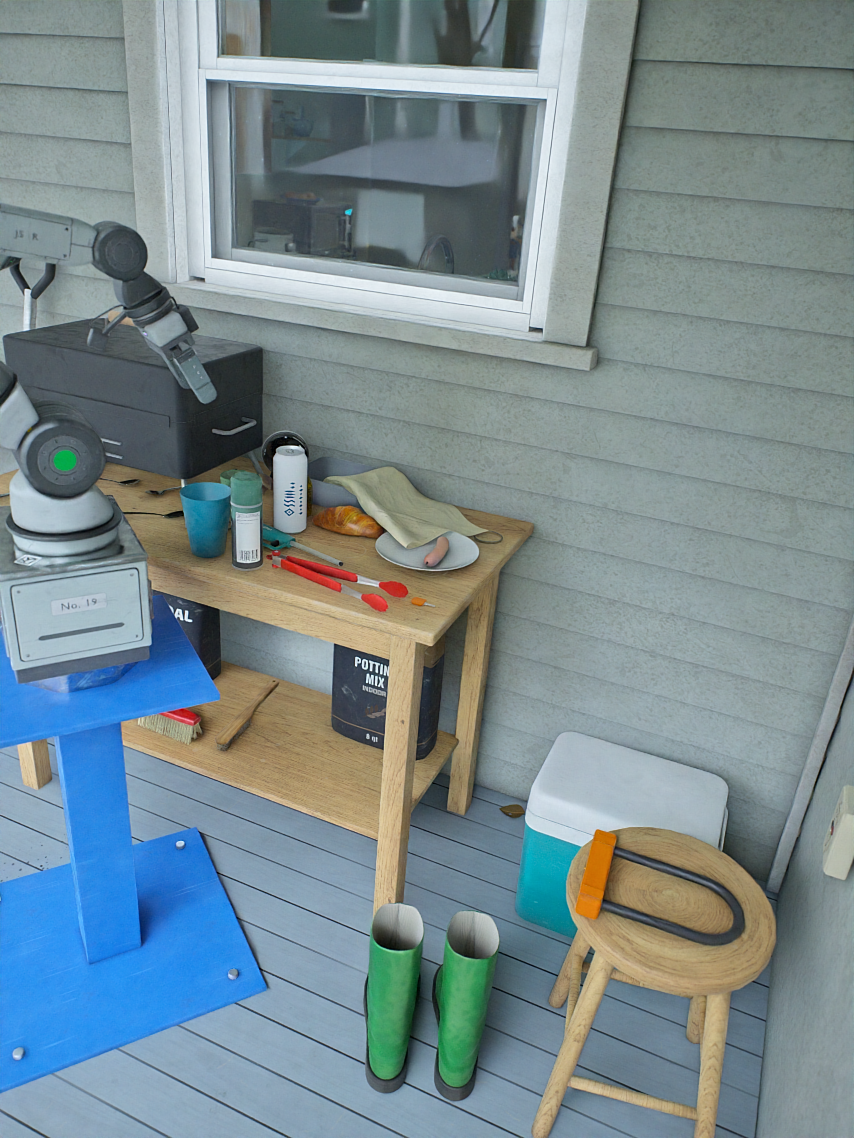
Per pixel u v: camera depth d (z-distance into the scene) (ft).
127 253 3.903
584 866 4.659
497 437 6.214
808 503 5.569
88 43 6.371
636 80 5.067
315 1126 4.800
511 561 6.551
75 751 4.875
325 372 6.599
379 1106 4.925
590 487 6.089
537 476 6.216
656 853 4.786
